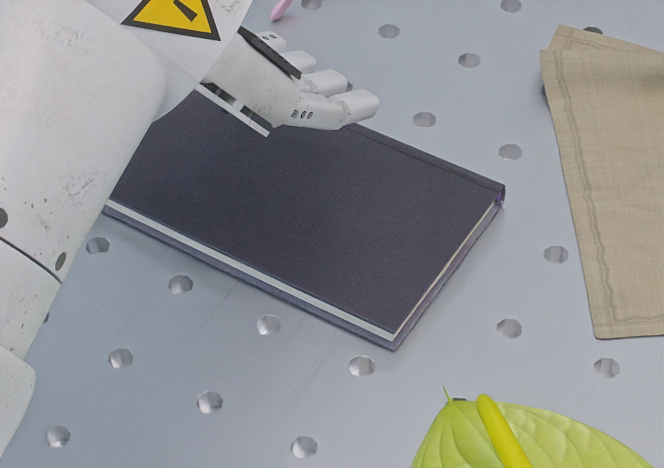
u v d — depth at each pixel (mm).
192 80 487
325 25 937
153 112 485
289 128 853
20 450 721
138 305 786
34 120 452
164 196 817
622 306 789
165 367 759
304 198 818
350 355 767
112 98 469
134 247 814
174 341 771
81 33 464
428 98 895
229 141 846
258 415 741
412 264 787
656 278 802
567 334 778
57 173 455
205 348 768
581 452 714
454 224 806
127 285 795
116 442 727
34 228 450
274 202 815
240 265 799
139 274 801
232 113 673
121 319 780
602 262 809
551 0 955
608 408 746
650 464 715
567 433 722
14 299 447
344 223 806
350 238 799
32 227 449
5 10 454
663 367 763
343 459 724
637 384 756
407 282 779
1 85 449
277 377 757
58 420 735
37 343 767
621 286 798
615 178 851
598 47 924
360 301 770
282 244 795
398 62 915
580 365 764
